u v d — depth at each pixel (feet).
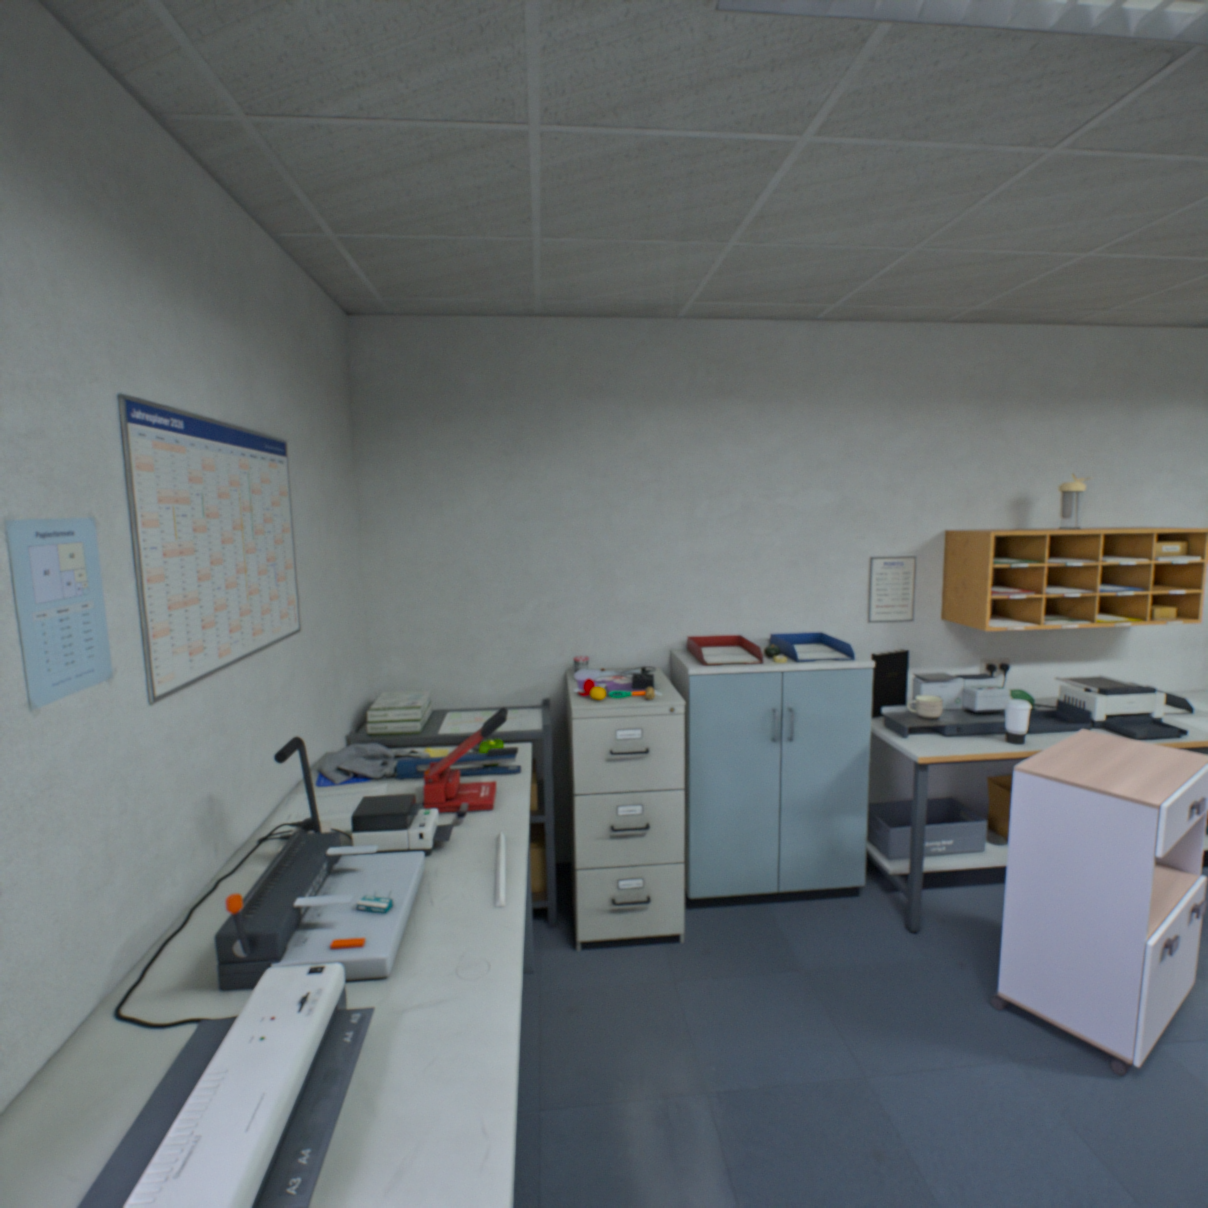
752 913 9.666
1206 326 10.649
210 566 5.343
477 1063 3.424
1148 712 9.668
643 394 9.988
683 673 9.546
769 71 4.332
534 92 4.511
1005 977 7.588
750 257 7.565
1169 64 4.308
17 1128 3.060
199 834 5.092
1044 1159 5.893
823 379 10.221
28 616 3.446
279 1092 2.905
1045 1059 6.981
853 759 9.562
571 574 10.218
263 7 3.698
